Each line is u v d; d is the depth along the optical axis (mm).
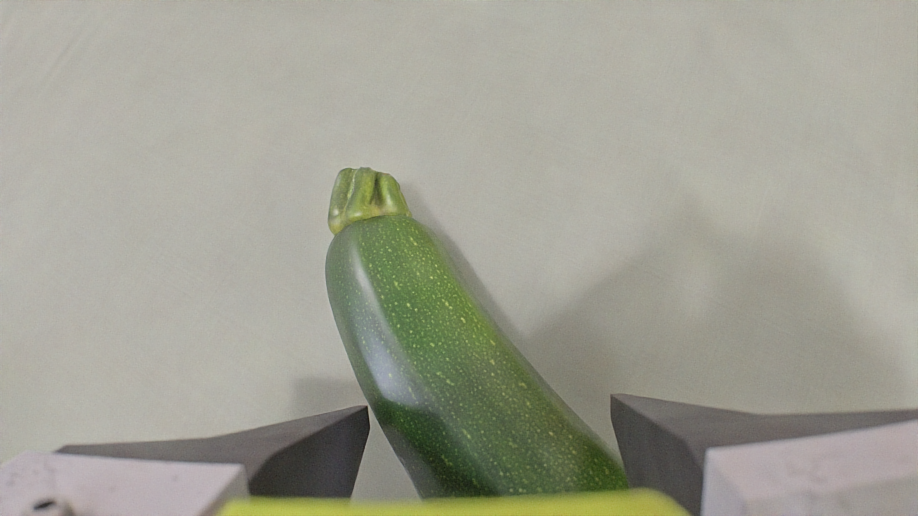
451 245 167
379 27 203
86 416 159
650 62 184
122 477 62
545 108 181
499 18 198
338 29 205
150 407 158
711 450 59
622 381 147
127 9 228
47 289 178
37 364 167
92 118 204
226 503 60
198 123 196
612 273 158
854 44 180
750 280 153
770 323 148
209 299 169
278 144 188
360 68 196
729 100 176
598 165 171
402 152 181
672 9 192
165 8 223
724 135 171
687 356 147
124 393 160
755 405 140
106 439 156
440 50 195
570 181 170
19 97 217
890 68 175
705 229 160
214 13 217
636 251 160
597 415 145
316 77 197
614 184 169
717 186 165
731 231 159
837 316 146
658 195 166
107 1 232
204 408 156
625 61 185
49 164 199
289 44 205
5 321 175
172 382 160
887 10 185
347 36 203
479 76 189
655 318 152
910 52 177
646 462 88
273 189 181
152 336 166
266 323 164
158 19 221
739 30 186
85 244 182
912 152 162
